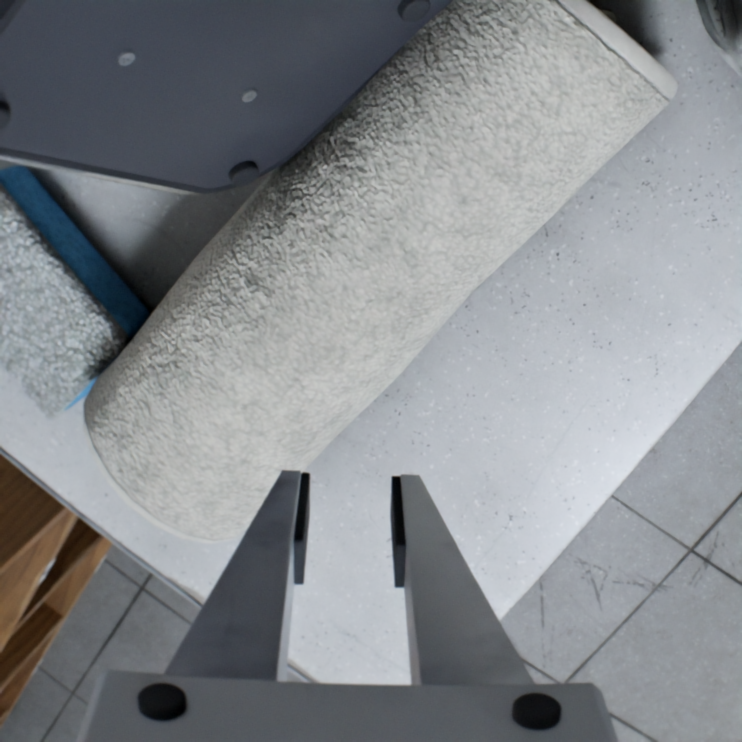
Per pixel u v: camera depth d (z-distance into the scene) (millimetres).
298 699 123
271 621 168
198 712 117
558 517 518
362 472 524
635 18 467
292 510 212
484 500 520
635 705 1545
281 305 415
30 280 476
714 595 1494
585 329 498
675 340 494
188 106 365
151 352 438
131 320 493
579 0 382
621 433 506
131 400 437
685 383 498
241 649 158
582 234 489
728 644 1509
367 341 423
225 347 421
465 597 183
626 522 1483
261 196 433
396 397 514
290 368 421
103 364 482
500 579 528
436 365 508
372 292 413
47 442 541
